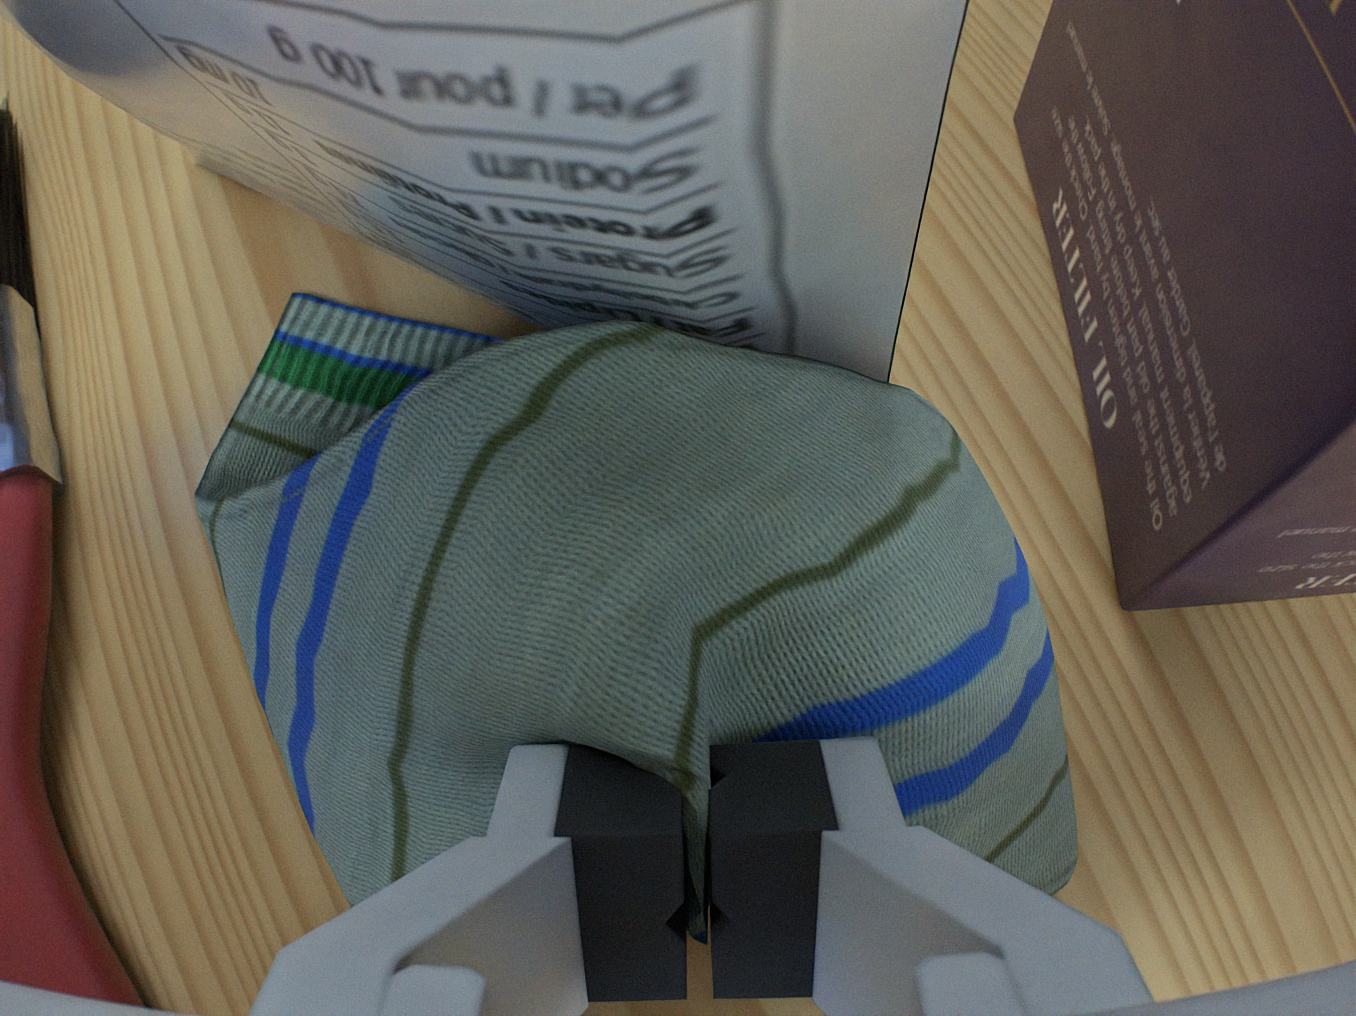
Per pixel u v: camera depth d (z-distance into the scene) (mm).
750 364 101
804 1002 125
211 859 132
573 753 90
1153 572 129
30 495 139
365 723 106
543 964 76
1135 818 132
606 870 79
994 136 172
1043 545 146
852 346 111
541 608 86
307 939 63
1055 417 153
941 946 67
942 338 158
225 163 121
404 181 79
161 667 142
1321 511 104
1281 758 134
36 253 169
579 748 91
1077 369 154
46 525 141
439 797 106
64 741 138
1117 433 140
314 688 110
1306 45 80
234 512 120
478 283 111
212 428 155
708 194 76
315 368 154
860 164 81
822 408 102
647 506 86
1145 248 125
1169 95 111
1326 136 80
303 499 110
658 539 86
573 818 80
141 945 127
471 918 68
